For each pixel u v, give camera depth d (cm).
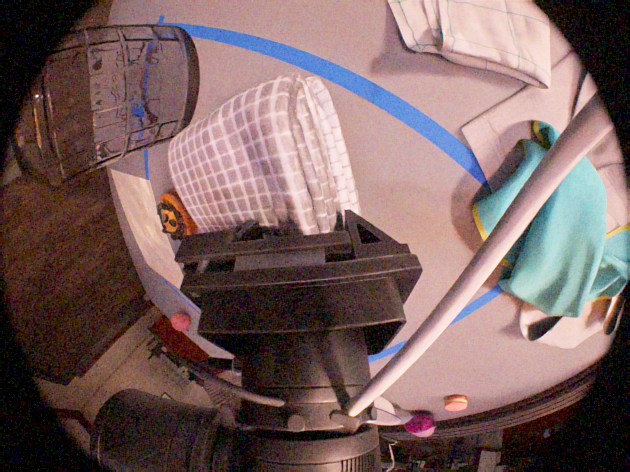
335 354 6.8
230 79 16.8
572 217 8.0
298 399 5.6
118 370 190.8
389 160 15.5
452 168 13.6
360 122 14.9
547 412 16.7
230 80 16.9
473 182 13.3
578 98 5.2
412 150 14.3
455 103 11.2
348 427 5.1
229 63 15.9
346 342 7.4
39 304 29.6
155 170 29.9
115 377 181.4
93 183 40.2
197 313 58.5
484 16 6.3
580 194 6.9
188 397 219.9
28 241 23.3
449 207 15.1
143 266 65.7
